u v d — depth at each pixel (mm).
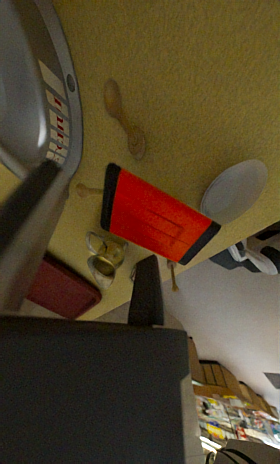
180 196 161
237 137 116
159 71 101
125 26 91
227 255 833
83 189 99
